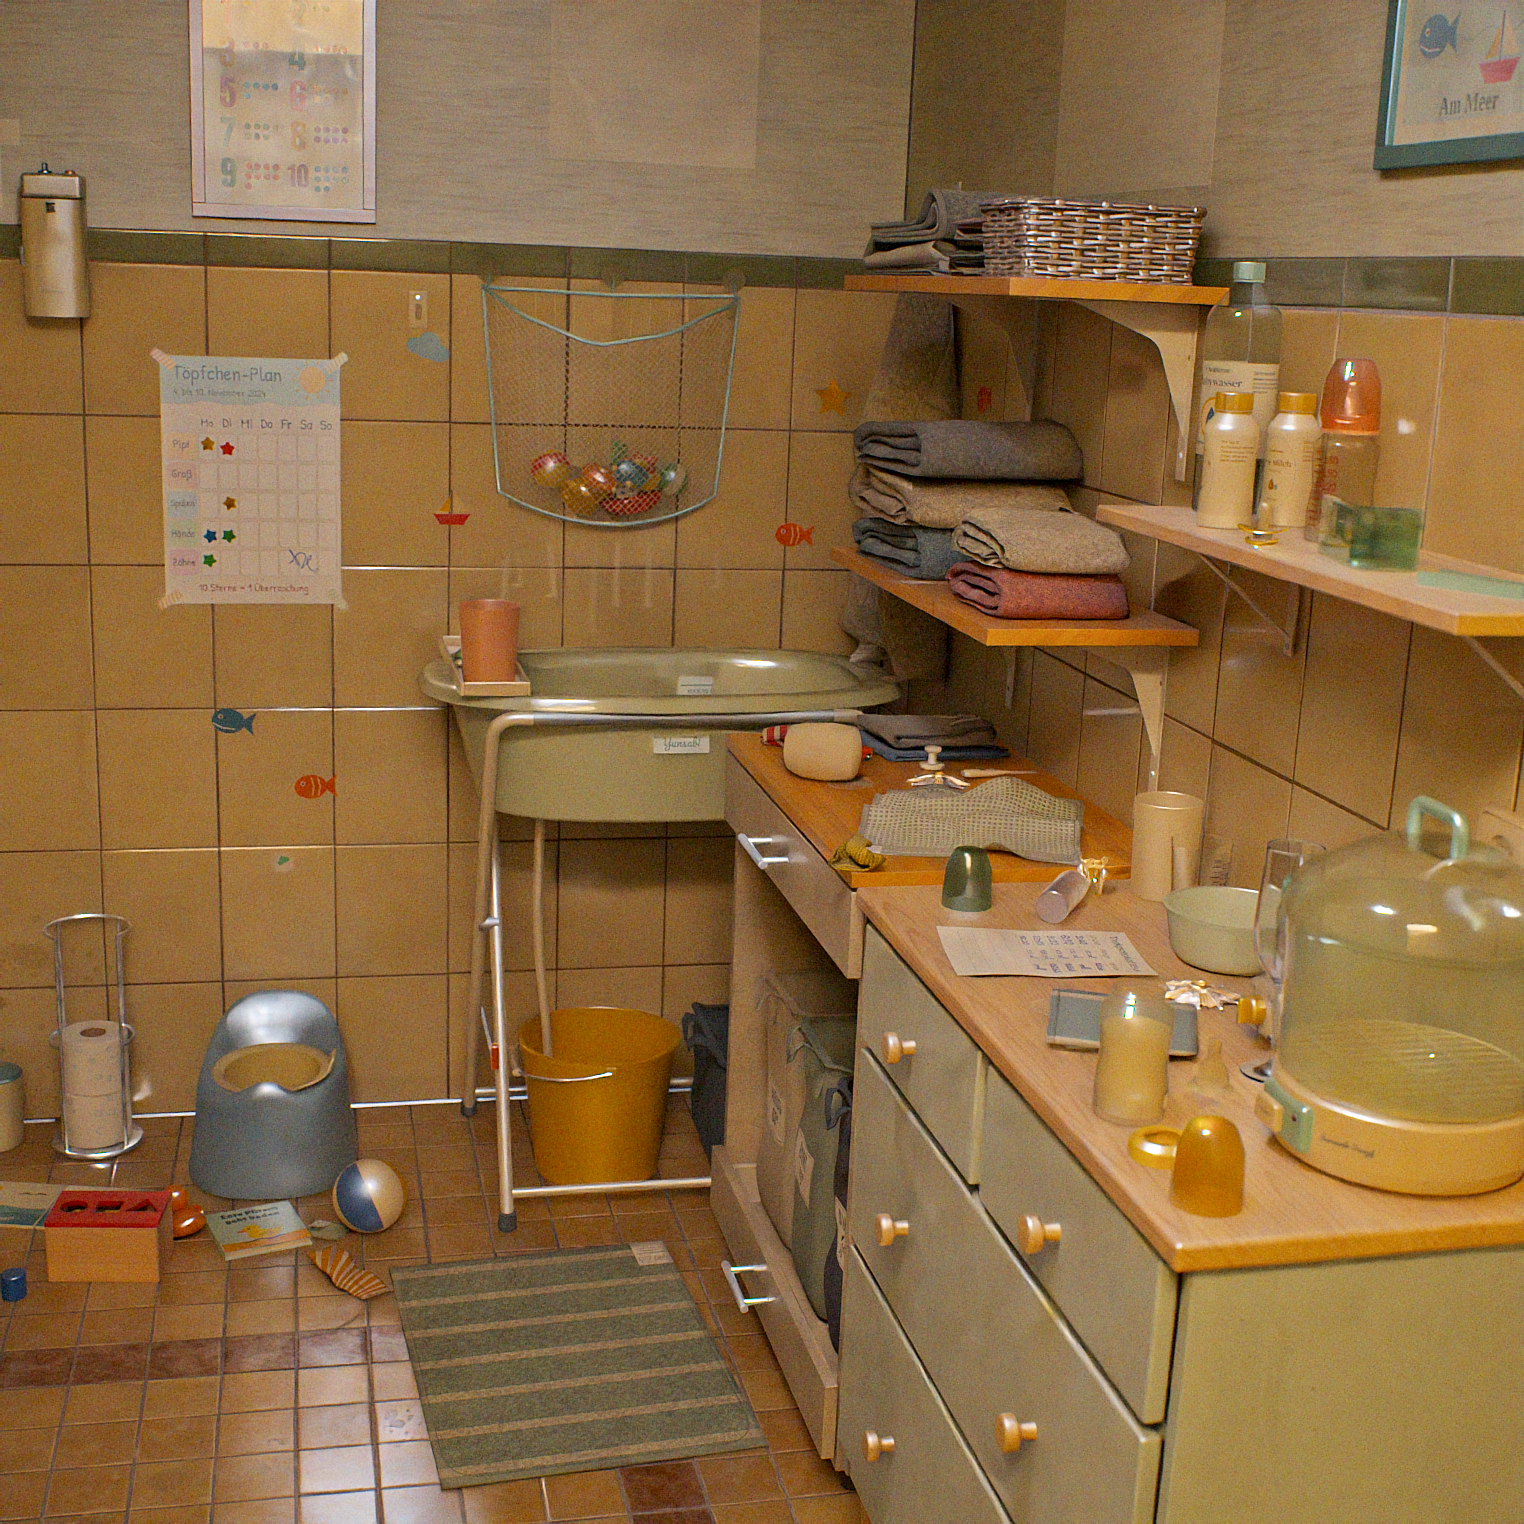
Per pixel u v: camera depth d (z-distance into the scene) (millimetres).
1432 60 1844
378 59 3246
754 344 3500
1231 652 2291
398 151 3288
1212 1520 1538
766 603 3619
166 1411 2663
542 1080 3309
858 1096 2326
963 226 2507
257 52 3196
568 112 3333
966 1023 1921
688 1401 2737
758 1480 2570
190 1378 2746
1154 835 2274
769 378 3520
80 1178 3334
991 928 2173
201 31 3162
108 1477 2509
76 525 3317
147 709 3418
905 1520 2160
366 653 3478
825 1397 2492
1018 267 2250
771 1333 2779
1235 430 1948
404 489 3425
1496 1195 1557
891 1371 2206
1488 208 1772
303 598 3428
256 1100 3260
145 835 3468
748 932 3088
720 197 3424
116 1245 2983
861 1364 2329
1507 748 1759
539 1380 2773
